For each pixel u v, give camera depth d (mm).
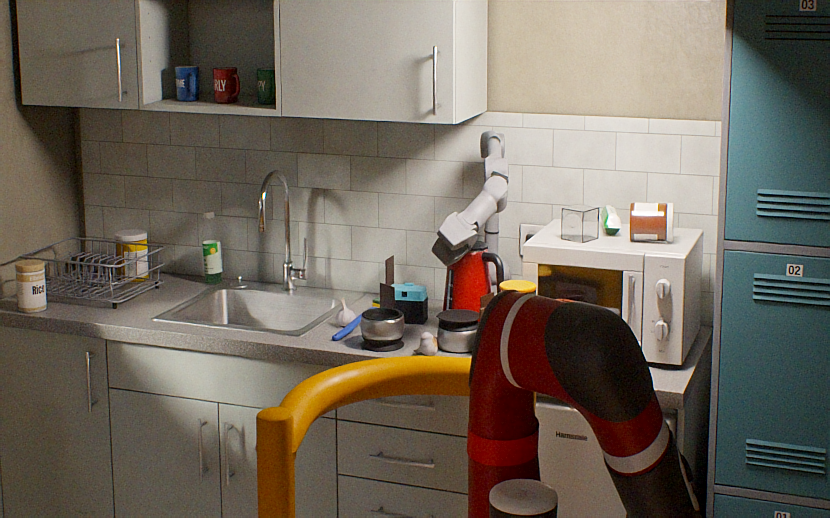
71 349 4056
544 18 3905
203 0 4291
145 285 4391
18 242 4345
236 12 4253
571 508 3475
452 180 4099
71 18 4142
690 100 3785
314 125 4246
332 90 3844
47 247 4345
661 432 1592
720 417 3453
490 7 3962
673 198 3847
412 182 4151
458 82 3737
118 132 4534
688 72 3774
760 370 3392
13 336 4133
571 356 1529
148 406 3984
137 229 4498
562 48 3900
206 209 4454
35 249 4435
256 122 4324
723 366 3427
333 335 3762
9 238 4299
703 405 3728
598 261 3501
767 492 3441
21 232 4357
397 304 3919
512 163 4015
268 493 2636
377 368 3052
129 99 4113
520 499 1477
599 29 3849
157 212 4530
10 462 4227
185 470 3973
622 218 3915
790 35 3221
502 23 3957
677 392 3311
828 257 3286
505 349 1609
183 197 4480
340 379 2988
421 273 4194
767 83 3262
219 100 4081
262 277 4417
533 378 1589
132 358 3975
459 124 4058
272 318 4291
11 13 4240
